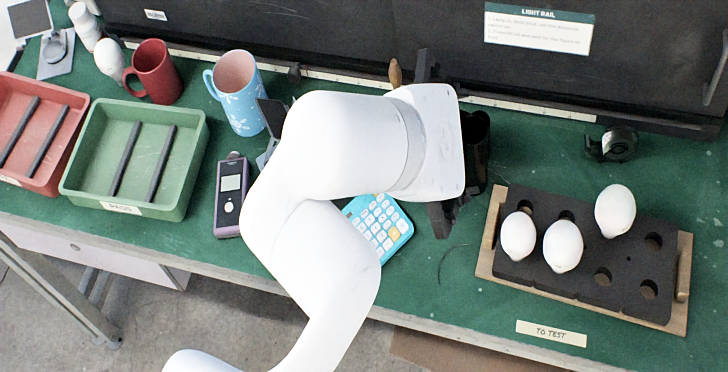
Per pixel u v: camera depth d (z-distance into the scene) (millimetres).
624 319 1118
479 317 1162
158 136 1443
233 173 1339
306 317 2046
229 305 2104
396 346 1715
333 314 529
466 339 1194
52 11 1674
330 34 1343
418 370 1921
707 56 1093
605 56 1158
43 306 2209
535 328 1137
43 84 1492
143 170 1409
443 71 740
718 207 1179
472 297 1179
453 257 1218
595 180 1239
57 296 1836
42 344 2149
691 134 1233
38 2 1496
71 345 2131
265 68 1469
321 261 535
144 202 1310
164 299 2150
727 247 1146
